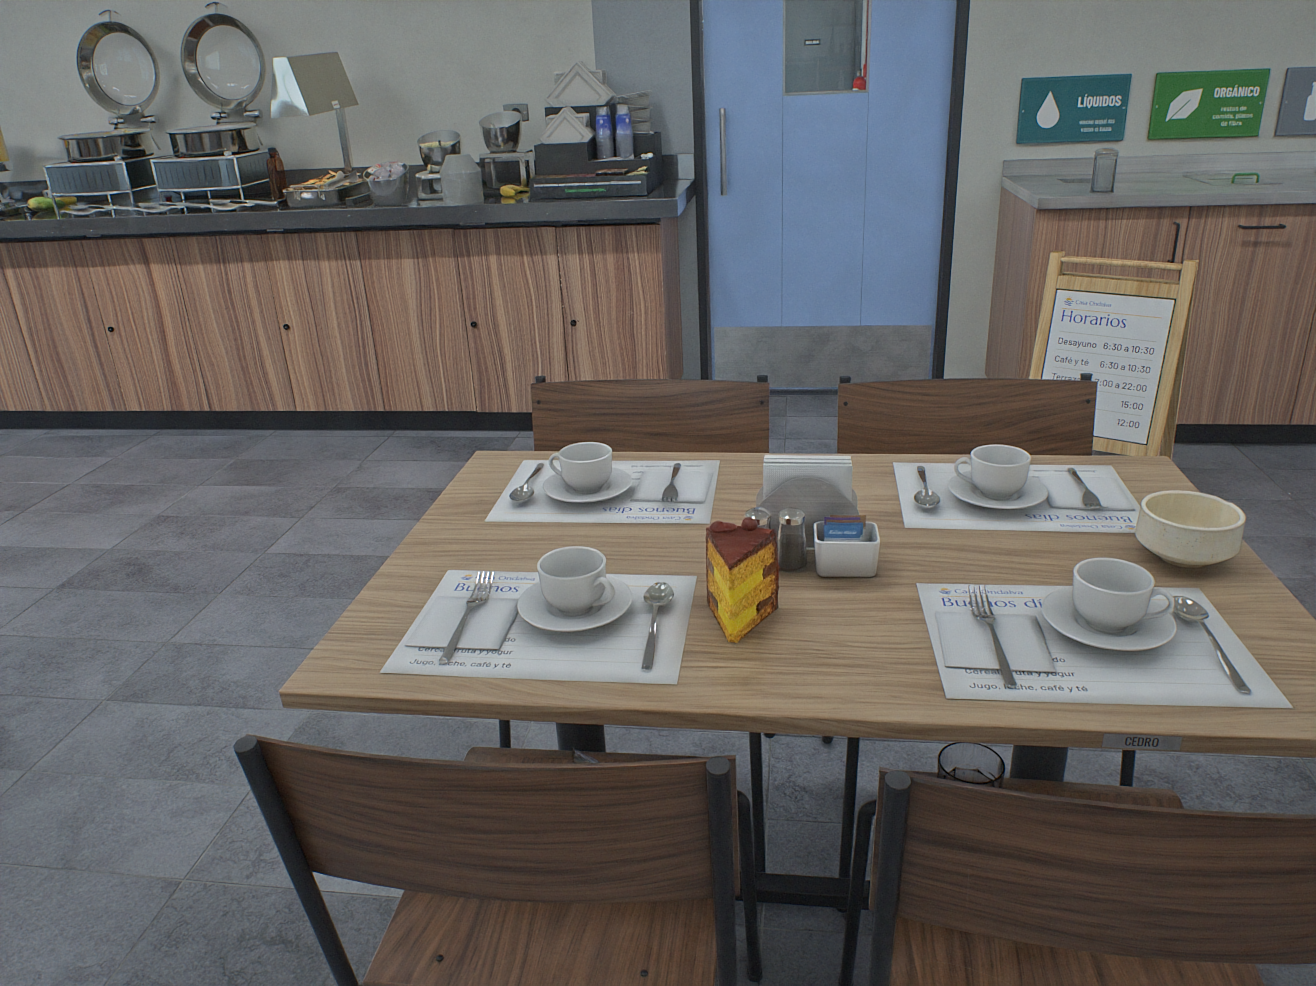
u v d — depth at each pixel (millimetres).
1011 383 1788
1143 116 3700
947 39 3738
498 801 877
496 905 1191
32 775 2152
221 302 3970
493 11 3874
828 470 1327
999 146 3814
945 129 3867
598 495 1527
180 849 1922
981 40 3675
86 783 2119
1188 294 2869
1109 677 1058
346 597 2833
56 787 2111
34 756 2214
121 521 3410
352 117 4119
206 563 3078
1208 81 3606
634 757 1439
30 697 2434
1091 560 1149
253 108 4161
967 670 1083
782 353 4325
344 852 967
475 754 1458
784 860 1825
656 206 3485
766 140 3978
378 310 3889
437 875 953
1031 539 1364
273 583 2934
